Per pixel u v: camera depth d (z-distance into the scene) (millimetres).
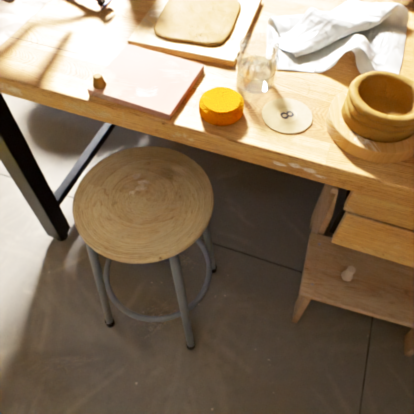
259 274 1350
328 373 1174
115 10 800
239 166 1616
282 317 1267
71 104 671
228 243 1416
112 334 1234
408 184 558
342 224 686
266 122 622
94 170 891
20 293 1306
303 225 1460
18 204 1504
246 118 630
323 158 584
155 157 913
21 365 1181
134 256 771
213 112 599
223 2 786
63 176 1581
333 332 1242
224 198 1526
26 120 1755
